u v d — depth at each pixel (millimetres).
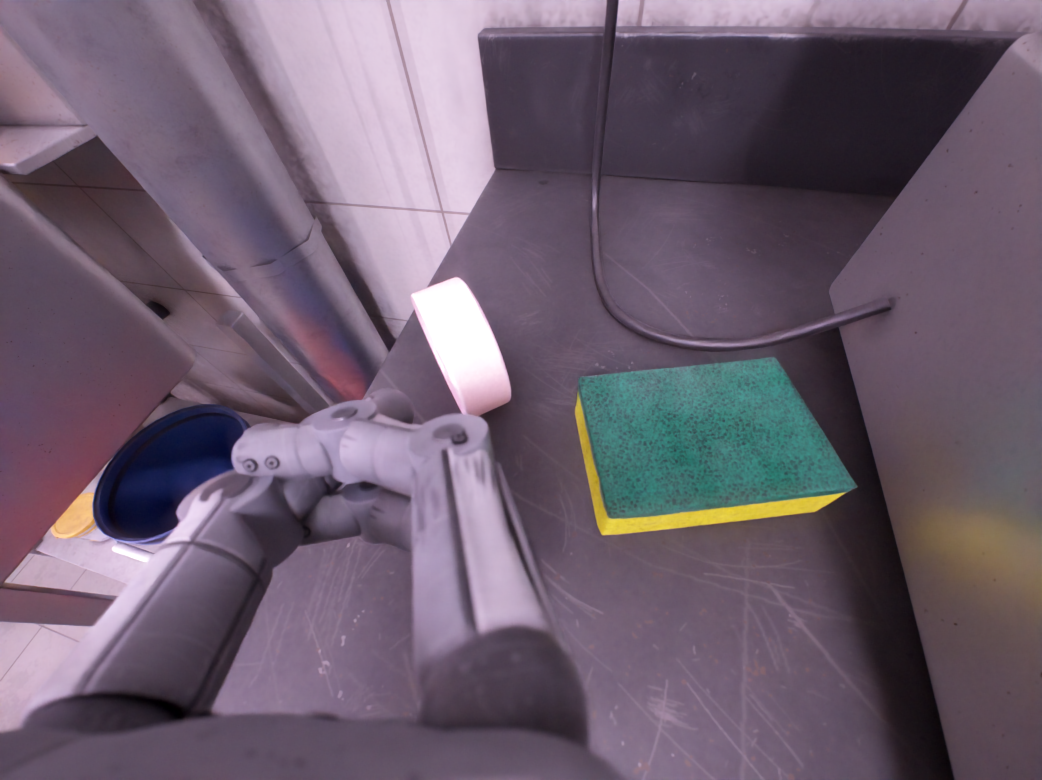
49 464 428
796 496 145
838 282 217
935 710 130
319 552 174
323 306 466
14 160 364
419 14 294
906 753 125
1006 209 125
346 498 102
